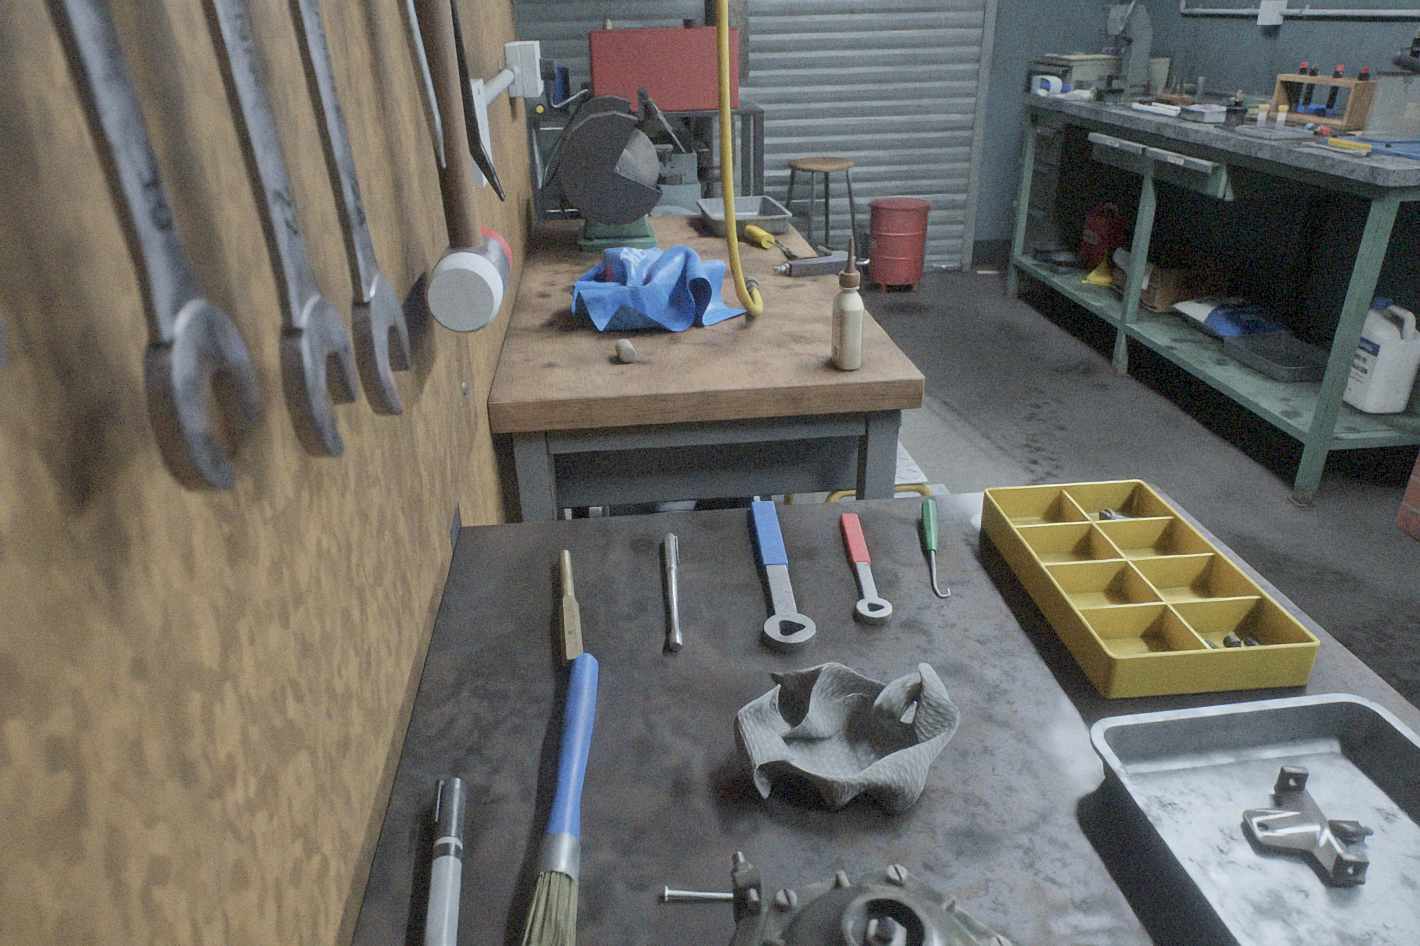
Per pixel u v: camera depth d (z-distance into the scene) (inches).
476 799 22.29
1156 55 173.52
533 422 43.14
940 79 184.61
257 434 11.77
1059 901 19.47
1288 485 110.38
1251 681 24.97
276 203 10.34
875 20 179.22
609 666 26.63
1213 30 157.17
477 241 21.10
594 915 19.39
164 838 8.93
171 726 9.18
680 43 112.54
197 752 9.68
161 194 7.82
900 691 22.94
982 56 182.38
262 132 10.14
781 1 176.37
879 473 46.88
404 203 21.04
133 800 8.43
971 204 194.22
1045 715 24.45
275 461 12.31
